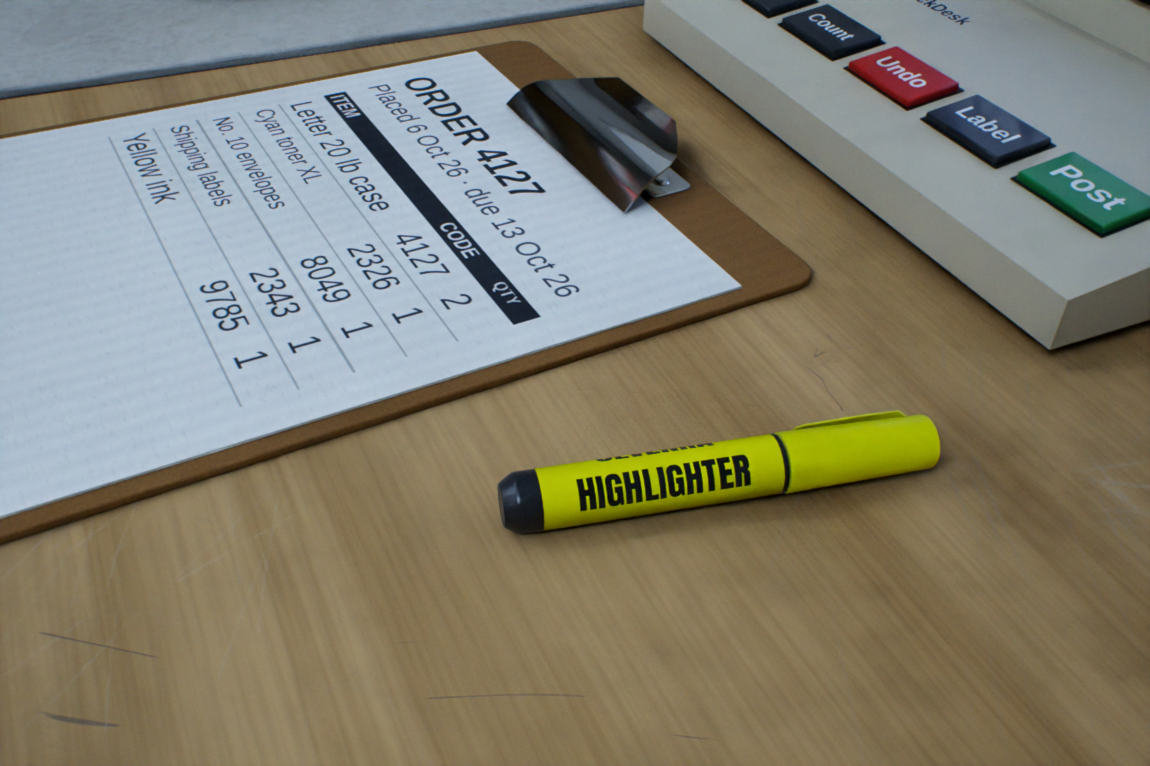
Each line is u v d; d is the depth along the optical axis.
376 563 0.290
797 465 0.302
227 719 0.254
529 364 0.350
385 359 0.348
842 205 0.436
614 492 0.293
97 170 0.433
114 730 0.251
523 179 0.437
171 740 0.250
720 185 0.446
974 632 0.278
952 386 0.352
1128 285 0.353
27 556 0.289
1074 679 0.268
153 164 0.438
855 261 0.405
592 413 0.338
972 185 0.394
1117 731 0.258
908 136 0.421
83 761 0.245
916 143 0.417
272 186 0.428
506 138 0.463
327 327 0.360
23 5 0.564
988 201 0.386
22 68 0.509
